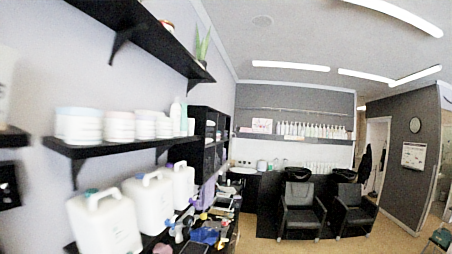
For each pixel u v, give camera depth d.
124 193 0.512
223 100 2.441
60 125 0.284
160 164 0.929
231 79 2.931
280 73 2.747
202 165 0.956
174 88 1.032
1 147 0.083
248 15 1.263
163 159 0.962
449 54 0.629
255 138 3.352
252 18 1.295
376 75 1.911
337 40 1.378
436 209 1.589
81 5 0.287
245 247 1.905
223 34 1.639
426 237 1.060
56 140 0.256
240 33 1.595
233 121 3.459
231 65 2.571
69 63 0.333
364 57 1.540
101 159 0.504
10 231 0.115
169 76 0.954
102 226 0.274
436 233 0.633
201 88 1.517
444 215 1.155
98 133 0.304
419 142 1.659
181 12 0.951
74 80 0.365
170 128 0.630
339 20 1.058
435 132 1.294
